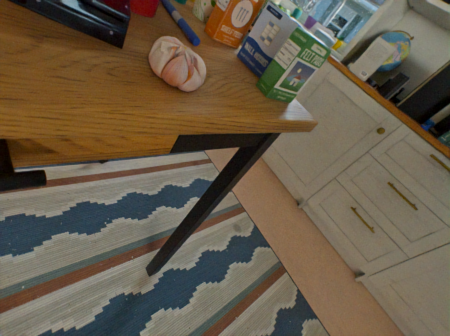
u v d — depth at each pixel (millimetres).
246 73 396
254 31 404
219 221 1171
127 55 227
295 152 1585
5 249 685
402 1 1311
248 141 415
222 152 1604
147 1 309
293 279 1174
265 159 1819
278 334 936
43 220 780
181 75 217
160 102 201
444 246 1123
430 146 1113
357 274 1455
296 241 1382
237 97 301
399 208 1227
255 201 1434
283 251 1270
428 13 1307
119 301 738
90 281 734
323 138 1449
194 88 234
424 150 1129
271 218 1404
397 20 1450
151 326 738
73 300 684
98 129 167
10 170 159
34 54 161
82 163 993
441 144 1078
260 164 1759
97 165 1024
